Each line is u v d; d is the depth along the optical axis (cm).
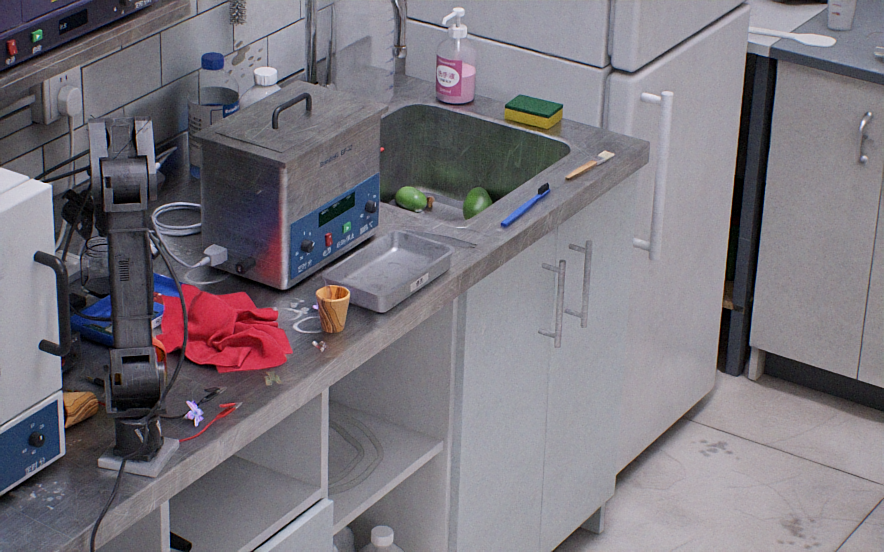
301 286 364.5
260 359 343.0
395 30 402.3
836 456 487.2
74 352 337.5
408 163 436.1
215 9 400.3
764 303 503.5
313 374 340.2
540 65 435.2
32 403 306.0
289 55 423.6
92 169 310.0
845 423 499.4
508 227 385.7
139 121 314.1
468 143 429.9
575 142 417.3
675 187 455.1
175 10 340.1
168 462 317.1
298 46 425.3
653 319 463.7
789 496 472.7
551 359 412.7
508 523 416.1
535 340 405.0
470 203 425.8
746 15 461.8
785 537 459.2
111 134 314.5
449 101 431.0
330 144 360.8
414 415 393.4
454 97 430.5
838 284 491.5
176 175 399.9
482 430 396.9
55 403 310.0
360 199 372.7
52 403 309.4
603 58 427.3
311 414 354.0
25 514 304.6
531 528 425.2
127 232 311.0
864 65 468.7
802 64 474.1
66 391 333.3
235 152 355.4
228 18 404.3
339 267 364.1
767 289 501.8
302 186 357.2
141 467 313.3
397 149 432.6
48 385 307.8
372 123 369.8
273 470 363.0
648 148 419.0
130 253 311.2
